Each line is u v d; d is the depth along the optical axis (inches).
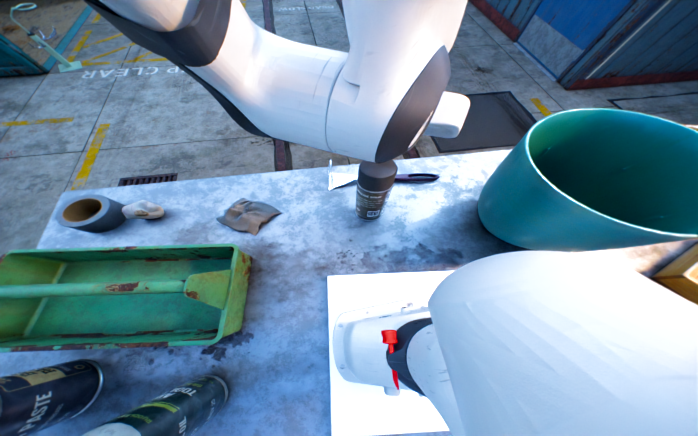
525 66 91.96
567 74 83.31
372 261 19.11
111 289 11.05
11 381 11.88
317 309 17.32
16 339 15.72
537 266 3.80
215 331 16.30
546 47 88.35
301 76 6.39
